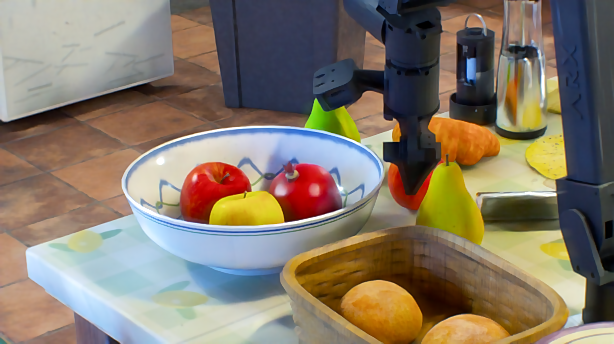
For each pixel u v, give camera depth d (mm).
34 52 4151
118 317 1542
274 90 4266
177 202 1701
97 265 1636
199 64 4680
